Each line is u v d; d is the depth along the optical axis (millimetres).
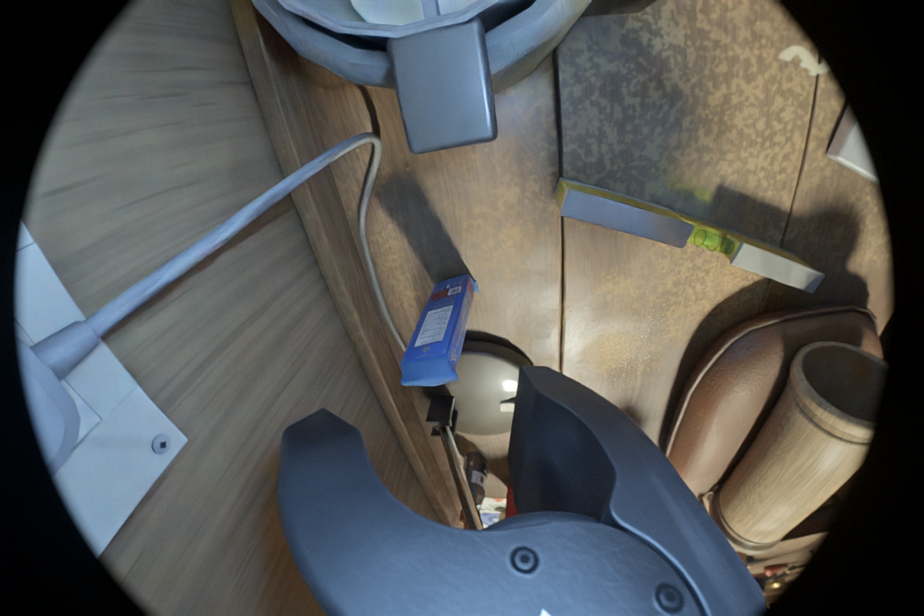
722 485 317
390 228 264
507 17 100
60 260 83
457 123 96
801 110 156
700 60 159
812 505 193
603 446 77
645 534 53
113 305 65
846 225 187
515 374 305
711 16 143
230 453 155
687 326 269
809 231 198
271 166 201
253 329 183
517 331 303
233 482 153
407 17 134
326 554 51
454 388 322
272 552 169
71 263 87
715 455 272
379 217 259
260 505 168
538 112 198
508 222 245
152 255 122
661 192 211
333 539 54
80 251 91
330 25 82
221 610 123
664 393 319
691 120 181
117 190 104
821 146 164
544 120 200
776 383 222
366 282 292
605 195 201
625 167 207
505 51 92
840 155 153
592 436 83
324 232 231
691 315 262
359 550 52
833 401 205
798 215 195
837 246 198
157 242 124
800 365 194
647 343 286
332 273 250
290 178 125
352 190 250
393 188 244
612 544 52
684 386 300
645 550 50
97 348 70
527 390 122
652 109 183
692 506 58
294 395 214
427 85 90
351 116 217
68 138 82
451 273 279
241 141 174
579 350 304
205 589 119
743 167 188
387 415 347
